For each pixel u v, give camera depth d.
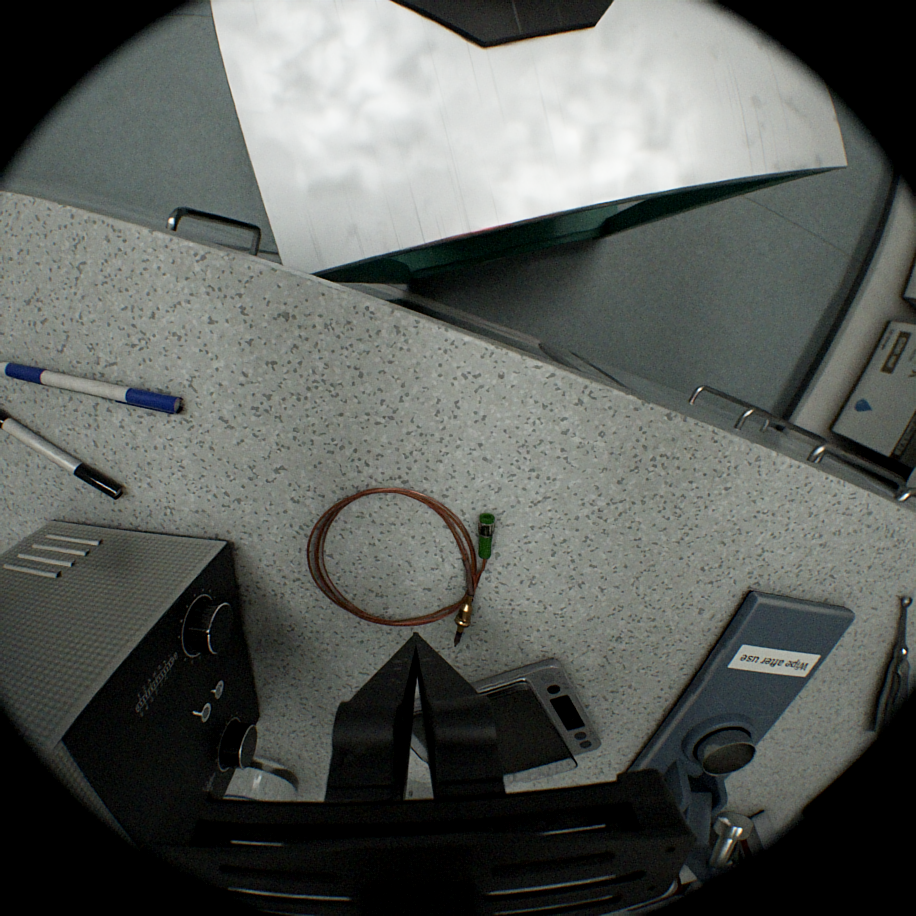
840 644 0.303
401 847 0.095
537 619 0.299
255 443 0.262
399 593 0.295
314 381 0.248
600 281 1.060
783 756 0.350
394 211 0.346
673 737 0.320
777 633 0.283
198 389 0.252
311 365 0.245
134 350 0.245
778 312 1.064
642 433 0.252
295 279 0.230
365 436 0.258
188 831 0.104
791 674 0.296
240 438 0.261
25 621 0.191
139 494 0.277
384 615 0.302
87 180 1.003
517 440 0.256
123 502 0.280
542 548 0.280
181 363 0.247
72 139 0.965
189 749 0.230
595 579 0.286
